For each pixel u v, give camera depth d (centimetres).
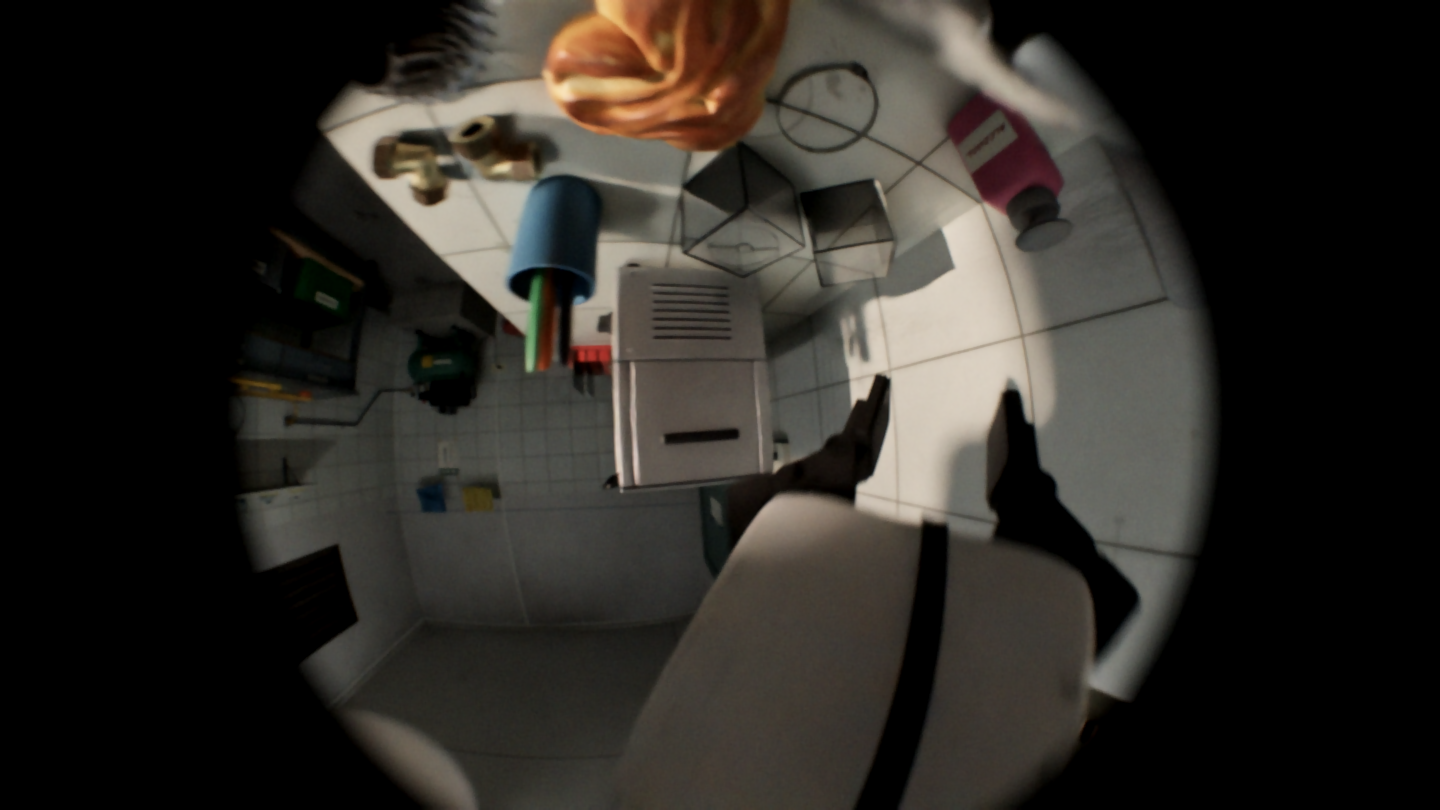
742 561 7.6
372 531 125.0
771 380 81.2
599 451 212.0
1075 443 16.3
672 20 6.6
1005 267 21.3
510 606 179.9
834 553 6.7
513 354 197.5
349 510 107.6
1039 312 18.8
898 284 36.5
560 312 21.4
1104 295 12.5
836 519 7.6
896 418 39.4
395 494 156.7
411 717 67.7
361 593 99.4
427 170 11.9
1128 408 11.7
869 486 45.2
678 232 30.5
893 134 16.1
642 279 34.7
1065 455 17.2
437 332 155.8
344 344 109.3
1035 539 5.2
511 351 197.2
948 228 26.8
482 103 10.4
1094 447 14.6
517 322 48.6
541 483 197.7
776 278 43.2
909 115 14.0
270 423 55.7
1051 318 17.7
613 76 9.2
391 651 105.2
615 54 8.0
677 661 5.9
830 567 6.5
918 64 9.7
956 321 28.5
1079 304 14.9
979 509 26.2
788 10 6.7
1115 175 8.3
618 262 35.2
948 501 30.5
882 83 11.9
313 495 80.6
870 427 10.3
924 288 32.3
